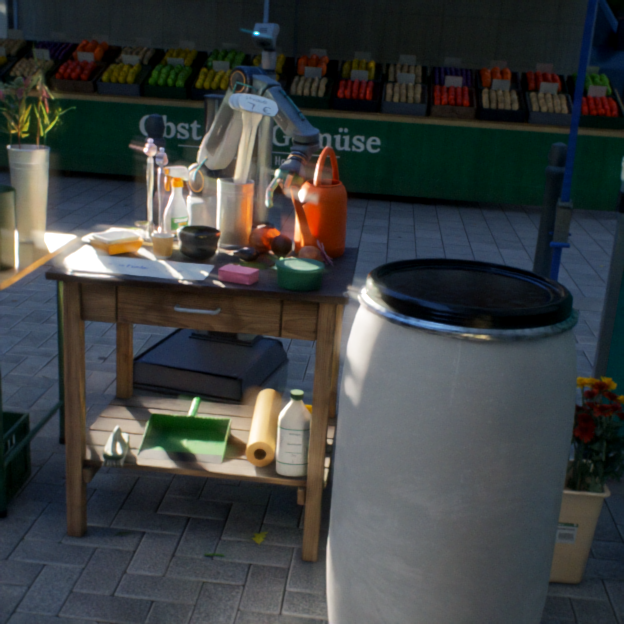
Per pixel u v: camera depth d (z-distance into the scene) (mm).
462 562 1835
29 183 2859
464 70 8577
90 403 3605
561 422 1838
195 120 8178
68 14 10491
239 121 3082
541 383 1773
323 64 8497
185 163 8298
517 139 7960
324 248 2700
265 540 2715
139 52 8718
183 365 3330
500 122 7977
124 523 2758
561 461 1881
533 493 1834
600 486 2520
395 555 1870
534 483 1827
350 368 1916
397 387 1792
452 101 7968
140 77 8397
